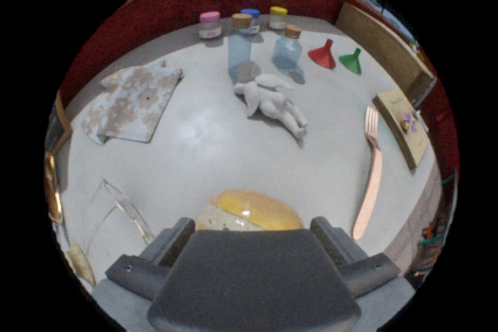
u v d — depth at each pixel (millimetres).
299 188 185
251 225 117
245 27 151
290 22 329
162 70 202
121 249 142
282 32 296
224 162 188
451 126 657
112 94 204
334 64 261
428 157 234
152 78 197
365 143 214
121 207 122
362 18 280
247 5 304
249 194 133
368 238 171
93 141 180
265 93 191
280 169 190
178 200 171
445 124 828
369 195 173
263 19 320
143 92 194
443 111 792
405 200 192
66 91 163
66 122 148
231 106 212
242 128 203
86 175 163
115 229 149
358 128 222
